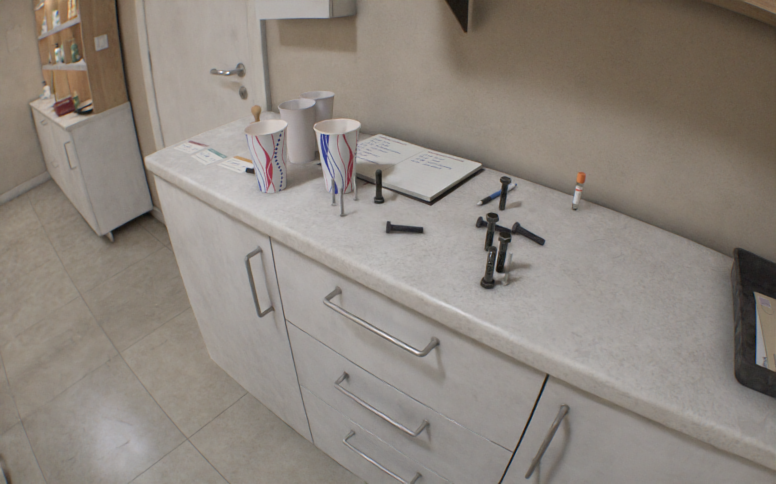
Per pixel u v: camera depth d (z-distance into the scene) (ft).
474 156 3.283
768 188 1.913
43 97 9.213
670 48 2.008
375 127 3.764
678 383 1.477
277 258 2.795
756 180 1.957
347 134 2.587
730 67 1.797
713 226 2.281
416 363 2.361
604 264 2.190
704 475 1.416
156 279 6.780
